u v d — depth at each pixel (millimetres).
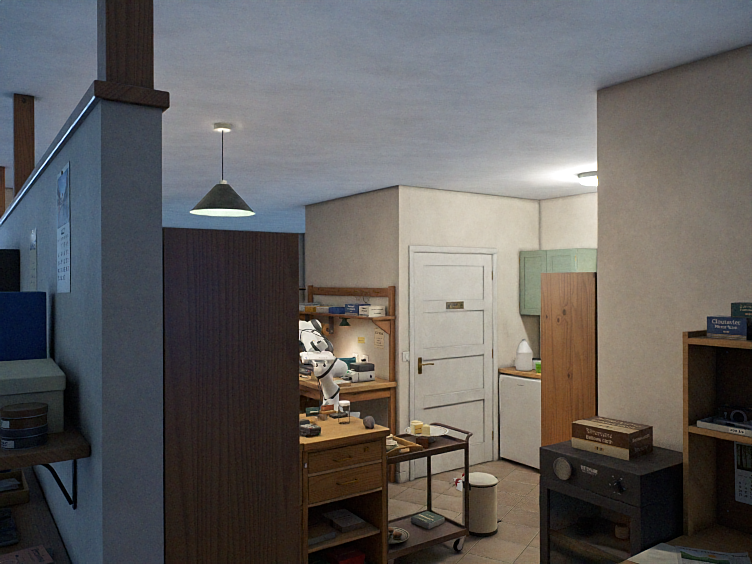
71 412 1303
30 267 1999
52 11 1892
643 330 2523
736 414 2151
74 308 1265
